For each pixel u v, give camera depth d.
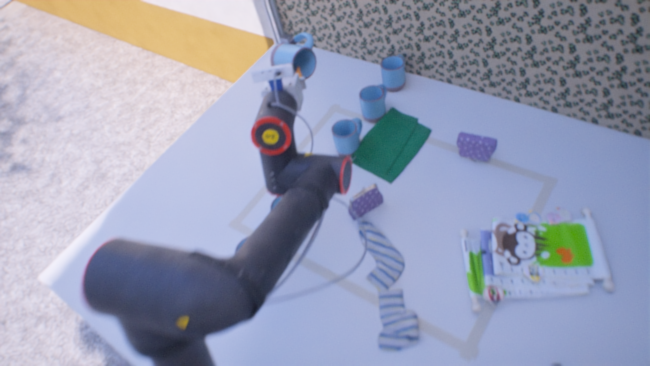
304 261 1.266
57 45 4.032
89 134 3.155
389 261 1.207
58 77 3.697
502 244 1.168
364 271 1.213
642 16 1.058
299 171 0.900
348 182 0.926
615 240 1.130
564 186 1.251
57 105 3.452
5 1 4.894
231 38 2.756
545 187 1.260
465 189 1.307
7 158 3.174
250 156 1.553
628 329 1.001
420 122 1.498
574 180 1.256
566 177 1.267
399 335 1.083
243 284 0.581
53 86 3.628
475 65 1.455
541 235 1.167
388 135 1.479
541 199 1.240
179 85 3.297
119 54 3.725
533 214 1.207
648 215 1.153
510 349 1.025
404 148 1.438
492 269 1.131
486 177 1.318
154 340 0.627
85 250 1.441
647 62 1.131
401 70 1.536
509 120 1.431
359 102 1.611
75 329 2.231
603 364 0.969
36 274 2.490
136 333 0.617
